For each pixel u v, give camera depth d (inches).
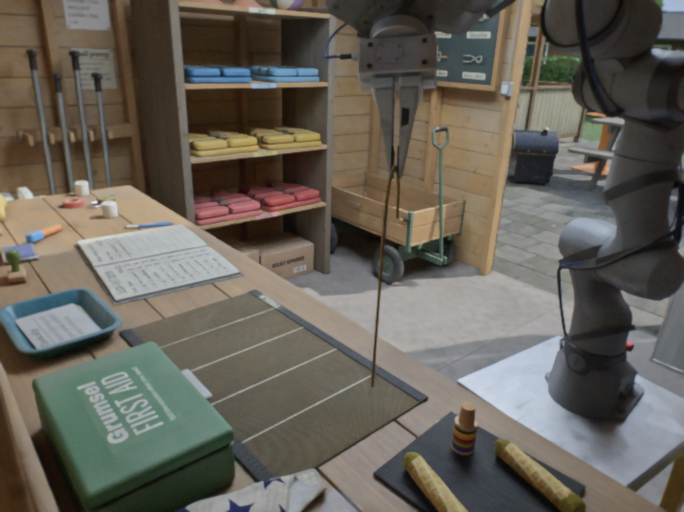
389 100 22.80
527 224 183.83
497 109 128.75
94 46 106.01
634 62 32.40
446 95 139.62
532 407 43.38
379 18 23.57
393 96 23.26
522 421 41.68
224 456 24.69
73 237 56.37
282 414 30.47
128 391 26.90
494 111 129.54
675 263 35.53
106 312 39.04
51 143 98.39
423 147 149.72
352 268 140.83
